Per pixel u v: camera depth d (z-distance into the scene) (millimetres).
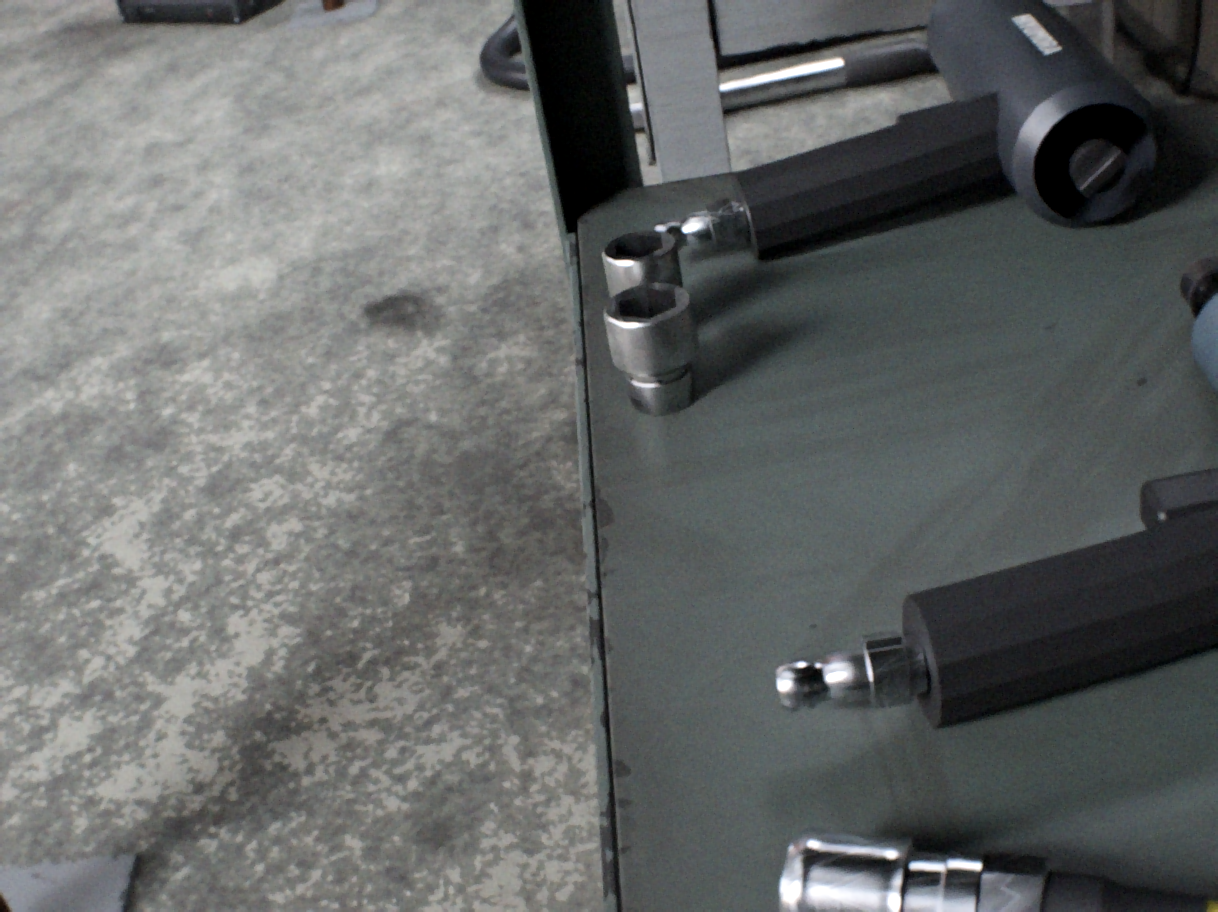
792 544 473
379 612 1092
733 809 386
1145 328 543
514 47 2059
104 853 929
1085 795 369
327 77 2134
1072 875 325
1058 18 652
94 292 1649
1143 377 517
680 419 542
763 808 385
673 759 404
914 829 370
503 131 1838
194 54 2360
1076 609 377
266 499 1241
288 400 1372
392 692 1017
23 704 1067
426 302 1488
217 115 2081
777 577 461
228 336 1500
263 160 1897
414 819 916
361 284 1546
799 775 392
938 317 572
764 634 440
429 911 854
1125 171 626
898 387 537
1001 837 363
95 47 2516
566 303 1438
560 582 1088
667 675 432
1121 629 379
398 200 1713
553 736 958
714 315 601
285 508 1225
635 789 398
